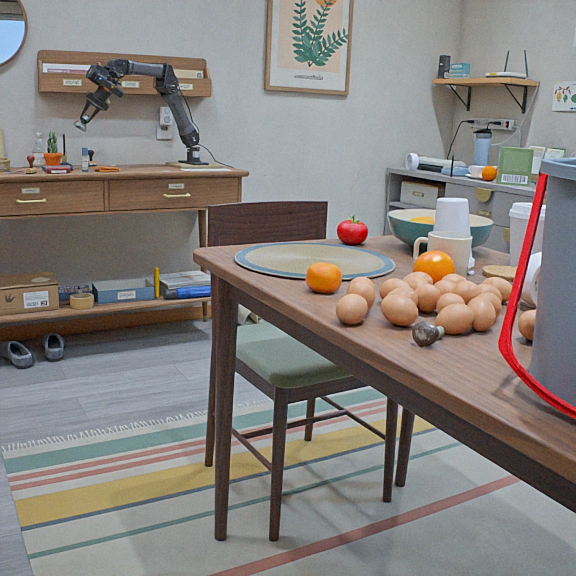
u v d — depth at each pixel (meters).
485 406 0.680
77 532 1.573
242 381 2.565
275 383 1.475
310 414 2.062
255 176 3.272
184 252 3.192
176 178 2.659
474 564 1.511
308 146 3.376
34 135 2.708
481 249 1.540
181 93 2.739
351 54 3.357
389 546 1.578
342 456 2.013
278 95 3.217
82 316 3.021
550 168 0.648
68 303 2.735
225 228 1.754
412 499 1.787
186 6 2.876
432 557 1.537
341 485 1.849
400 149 3.670
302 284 1.149
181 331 3.116
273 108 3.222
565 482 0.653
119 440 2.047
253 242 1.831
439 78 3.580
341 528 1.647
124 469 1.879
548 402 0.654
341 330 0.911
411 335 0.900
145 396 2.388
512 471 0.720
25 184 2.373
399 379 0.797
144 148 2.960
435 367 0.786
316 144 3.396
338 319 0.959
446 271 1.103
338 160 3.487
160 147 2.995
